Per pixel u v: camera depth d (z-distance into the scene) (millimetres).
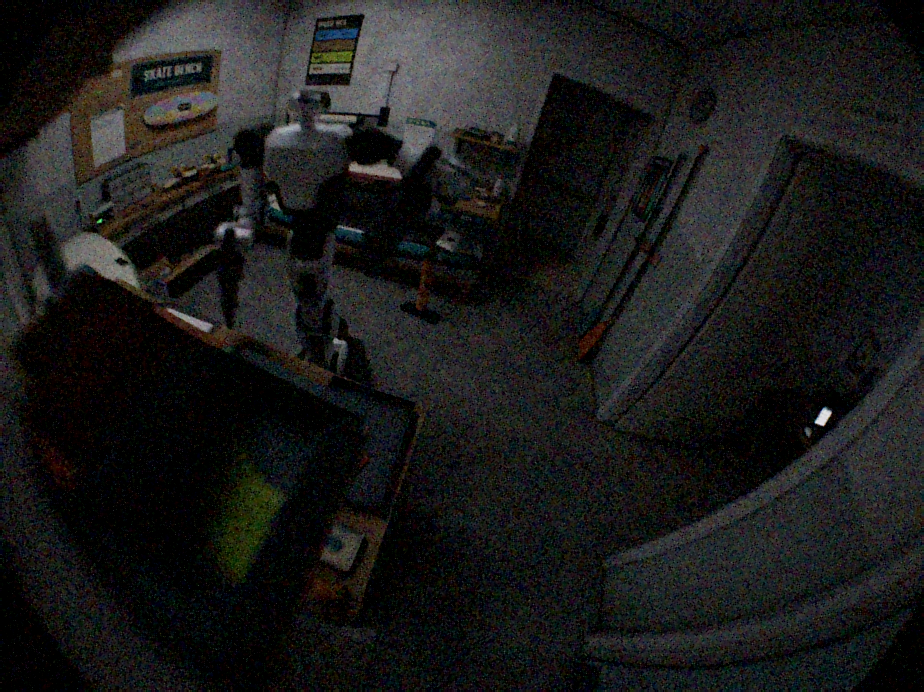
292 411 264
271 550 114
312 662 138
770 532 466
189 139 1442
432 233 2593
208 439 206
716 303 1358
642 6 1028
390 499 606
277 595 120
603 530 1359
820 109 378
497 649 813
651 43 1416
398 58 1907
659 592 761
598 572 1162
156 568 84
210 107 1428
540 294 3071
